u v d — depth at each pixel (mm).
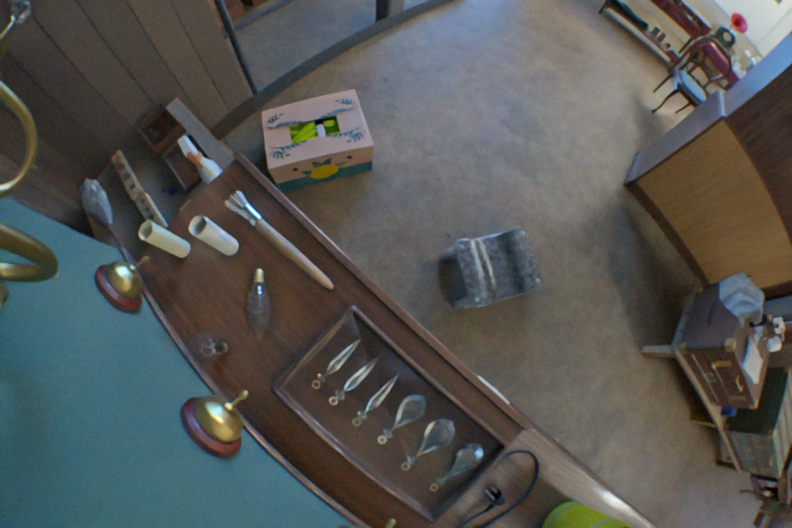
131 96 839
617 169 1596
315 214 1399
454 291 1345
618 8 2071
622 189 1559
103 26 509
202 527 127
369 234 1389
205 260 380
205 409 222
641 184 1441
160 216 802
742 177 785
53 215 658
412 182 1465
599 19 2196
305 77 1619
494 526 422
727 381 791
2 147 399
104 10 463
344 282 383
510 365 1275
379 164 1481
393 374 352
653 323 1355
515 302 1347
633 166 1562
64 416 98
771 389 684
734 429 823
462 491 304
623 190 1557
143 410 176
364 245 1375
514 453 458
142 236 298
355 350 357
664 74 2073
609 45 2036
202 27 870
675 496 1056
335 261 389
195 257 380
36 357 102
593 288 1385
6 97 62
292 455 326
